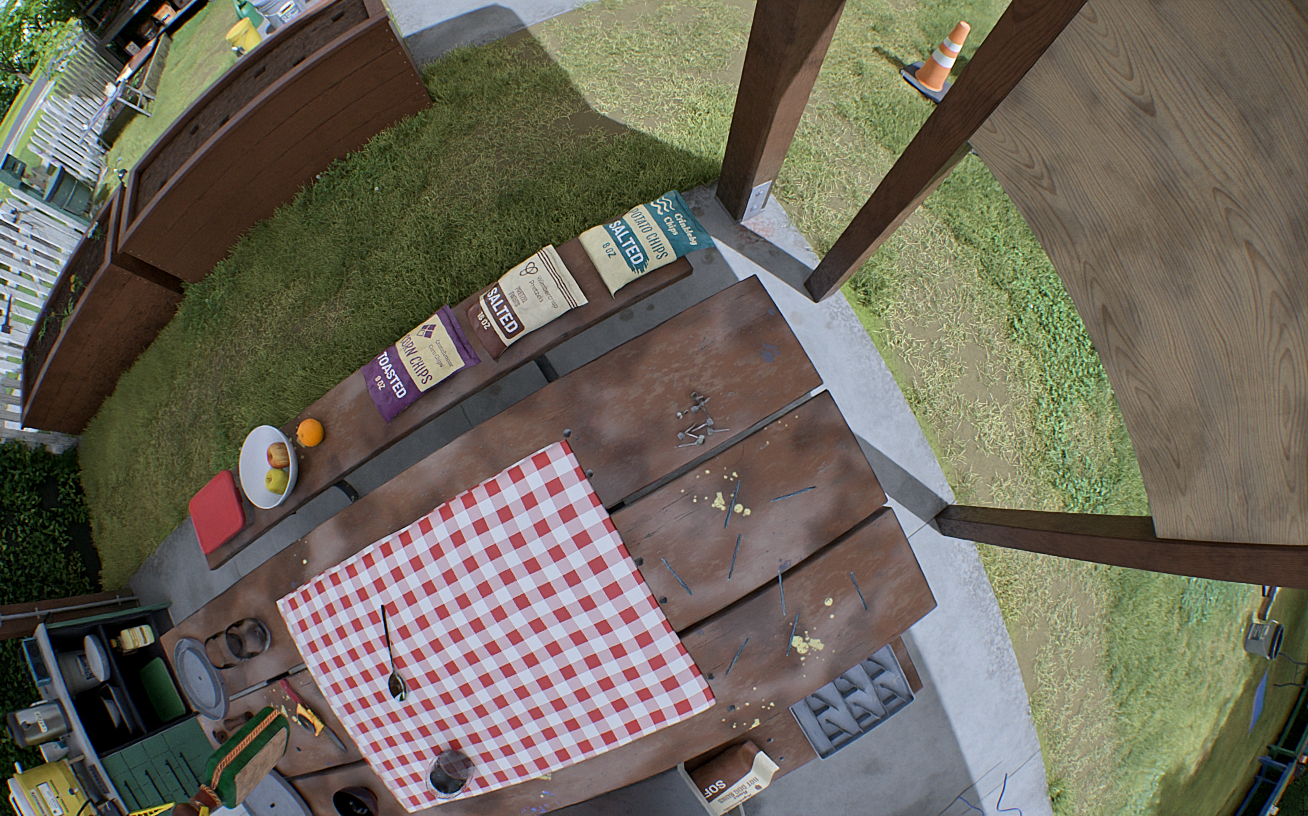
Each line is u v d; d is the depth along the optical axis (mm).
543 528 752
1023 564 1470
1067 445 1514
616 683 719
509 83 1745
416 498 759
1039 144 512
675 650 726
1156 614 1391
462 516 753
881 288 1582
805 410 781
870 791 1353
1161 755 1235
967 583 1466
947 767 1356
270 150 1341
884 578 743
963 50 1807
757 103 1035
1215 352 347
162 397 1518
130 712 846
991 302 1610
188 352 1564
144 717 1060
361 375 1103
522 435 774
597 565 743
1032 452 1537
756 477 767
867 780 1361
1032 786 1310
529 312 1062
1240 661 1250
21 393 956
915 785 1349
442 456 769
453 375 1078
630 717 710
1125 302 499
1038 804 1288
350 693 703
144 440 1516
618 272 1077
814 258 1614
